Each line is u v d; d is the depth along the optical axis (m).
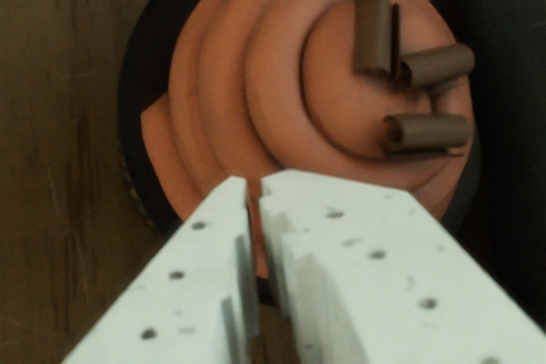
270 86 0.115
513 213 0.174
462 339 0.075
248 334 0.105
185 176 0.127
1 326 0.152
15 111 0.158
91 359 0.080
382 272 0.086
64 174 0.159
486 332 0.076
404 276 0.085
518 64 0.170
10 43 0.159
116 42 0.166
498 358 0.073
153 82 0.129
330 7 0.121
